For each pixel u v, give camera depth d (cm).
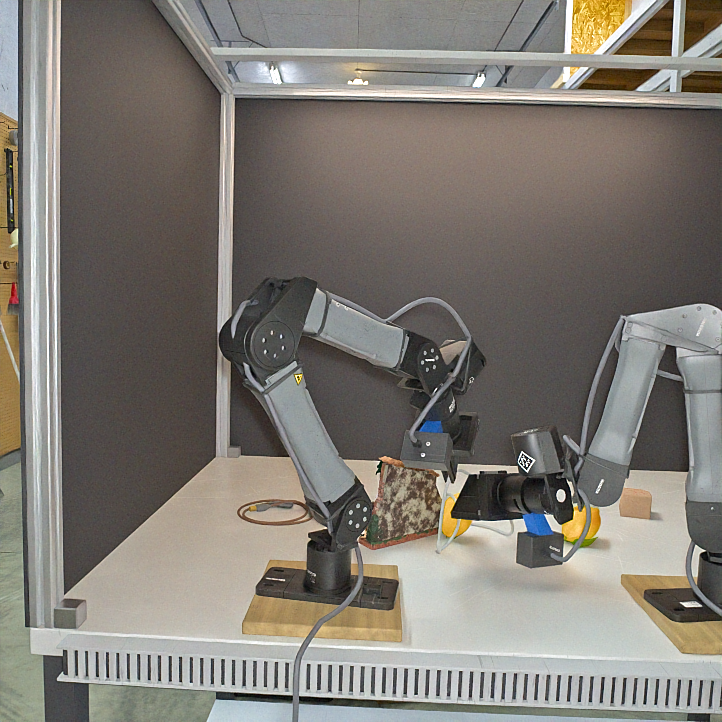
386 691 72.1
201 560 98.6
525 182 159.6
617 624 81.8
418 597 88.2
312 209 162.1
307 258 163.2
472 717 164.0
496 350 163.2
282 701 205.3
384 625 76.8
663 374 88.6
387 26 802.7
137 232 107.1
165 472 125.7
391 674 71.9
